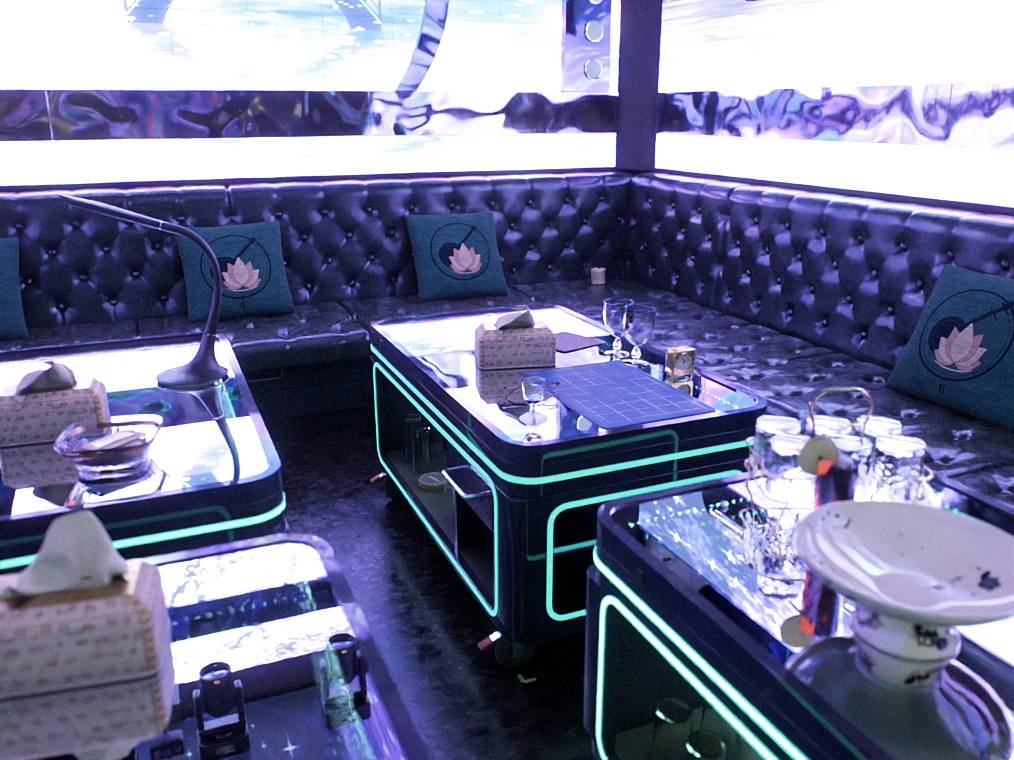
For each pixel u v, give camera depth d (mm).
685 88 4144
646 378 2187
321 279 3895
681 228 4045
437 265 3902
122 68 3519
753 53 3667
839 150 3283
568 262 4374
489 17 4066
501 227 4195
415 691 1933
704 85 4005
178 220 3626
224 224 3693
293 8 3716
